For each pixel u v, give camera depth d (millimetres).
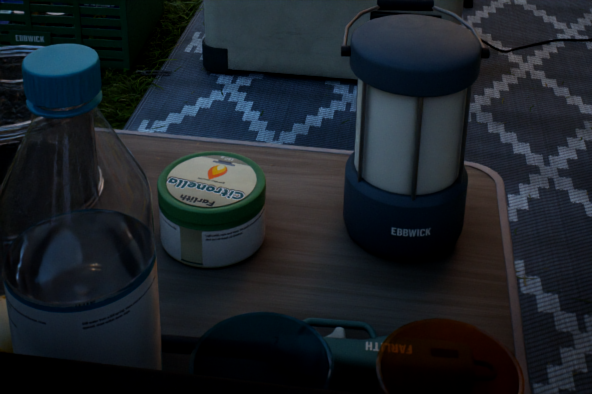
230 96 1913
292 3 1912
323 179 759
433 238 650
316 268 653
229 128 1791
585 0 2434
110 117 1836
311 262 659
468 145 1740
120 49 2062
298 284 637
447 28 648
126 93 1931
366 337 589
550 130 1794
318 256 665
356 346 552
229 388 340
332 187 748
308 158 789
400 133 622
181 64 2055
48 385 333
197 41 2169
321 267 654
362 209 656
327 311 612
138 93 1932
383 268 654
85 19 1987
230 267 653
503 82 1981
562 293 1349
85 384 335
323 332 593
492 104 1888
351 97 1914
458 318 607
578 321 1298
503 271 652
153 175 762
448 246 663
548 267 1404
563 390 1177
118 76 1994
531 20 2302
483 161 1688
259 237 666
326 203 727
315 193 740
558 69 2046
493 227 700
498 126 1807
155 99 1901
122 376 340
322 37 1932
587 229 1498
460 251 672
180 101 1893
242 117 1834
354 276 645
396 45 620
